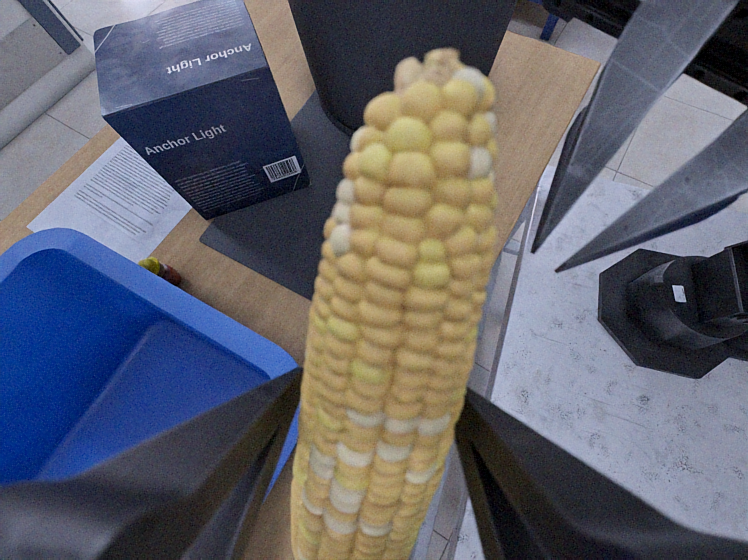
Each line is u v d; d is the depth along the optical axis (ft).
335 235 0.217
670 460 1.555
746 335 1.587
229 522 0.234
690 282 1.563
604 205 2.021
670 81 0.290
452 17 0.996
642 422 1.614
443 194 0.189
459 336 0.220
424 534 2.333
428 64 0.201
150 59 0.986
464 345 0.229
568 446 1.592
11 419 0.980
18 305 0.885
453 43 1.079
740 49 0.368
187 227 1.438
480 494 0.267
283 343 1.250
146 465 0.182
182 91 0.936
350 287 0.213
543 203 2.043
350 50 1.114
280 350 0.748
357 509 0.280
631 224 0.306
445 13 0.979
